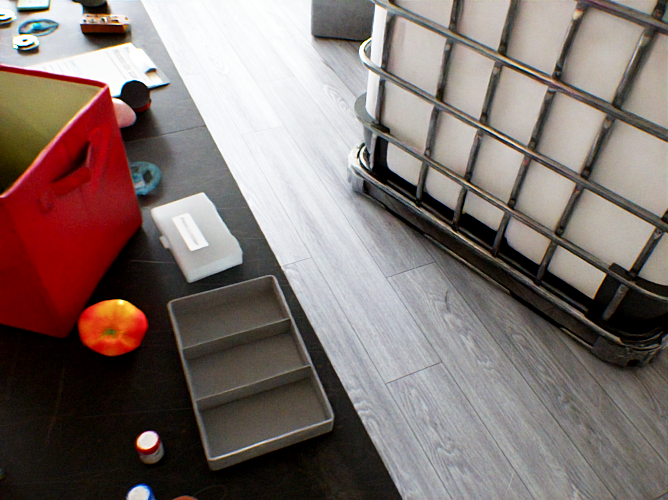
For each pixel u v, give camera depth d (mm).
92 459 778
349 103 2698
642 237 1521
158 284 982
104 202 929
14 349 887
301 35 3115
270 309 952
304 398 847
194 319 933
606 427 1650
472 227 2034
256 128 2540
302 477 772
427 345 1814
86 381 855
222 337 876
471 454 1581
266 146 2457
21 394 837
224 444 796
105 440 796
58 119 943
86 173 813
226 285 986
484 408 1676
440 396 1696
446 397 1695
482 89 1653
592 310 1804
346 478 774
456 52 1654
